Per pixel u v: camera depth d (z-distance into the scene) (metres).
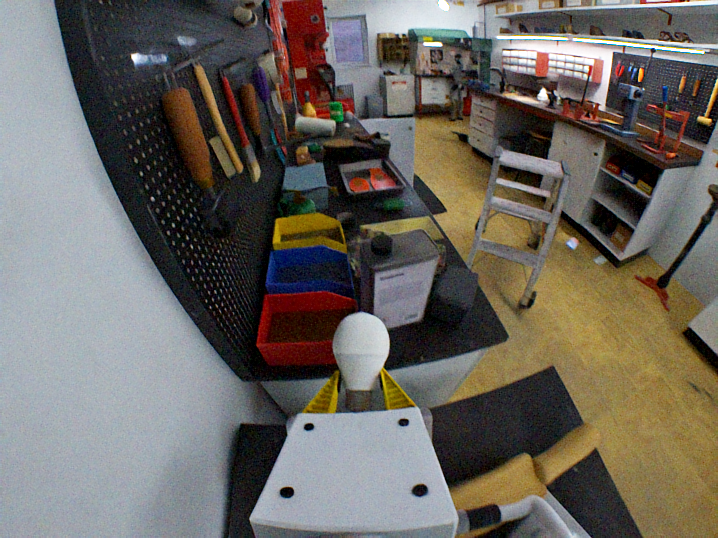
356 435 0.109
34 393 0.080
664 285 0.794
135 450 0.136
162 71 0.208
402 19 4.300
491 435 0.234
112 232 0.185
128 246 0.204
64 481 0.068
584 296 1.093
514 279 1.372
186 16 0.274
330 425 0.121
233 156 0.365
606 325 0.882
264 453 0.270
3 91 0.082
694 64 0.520
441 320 0.419
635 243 1.012
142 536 0.090
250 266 0.471
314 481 0.077
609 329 0.854
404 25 4.367
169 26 0.235
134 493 0.111
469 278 0.416
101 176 0.177
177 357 0.241
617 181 1.295
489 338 0.364
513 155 1.196
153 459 0.149
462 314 0.377
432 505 0.054
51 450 0.072
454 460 0.222
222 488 0.225
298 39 1.689
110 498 0.090
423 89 4.520
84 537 0.056
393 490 0.066
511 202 1.203
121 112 0.169
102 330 0.153
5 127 0.087
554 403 0.233
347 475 0.079
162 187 0.226
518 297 1.255
